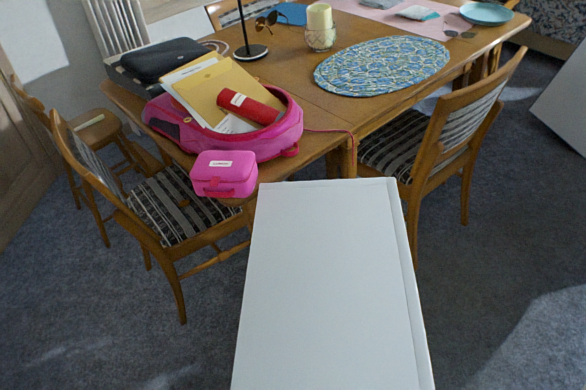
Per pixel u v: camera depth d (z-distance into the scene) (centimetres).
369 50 161.9
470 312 156.0
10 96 210.5
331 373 70.1
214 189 106.6
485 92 121.5
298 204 101.4
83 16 222.6
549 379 132.5
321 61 160.0
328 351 73.2
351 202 99.9
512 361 139.5
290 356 73.3
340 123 127.6
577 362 135.0
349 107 133.7
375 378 68.6
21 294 185.7
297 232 94.8
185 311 162.6
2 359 160.7
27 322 173.7
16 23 202.5
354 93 138.6
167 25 256.5
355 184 104.3
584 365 133.7
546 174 205.8
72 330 169.0
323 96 140.4
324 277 85.0
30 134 226.8
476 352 144.0
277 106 125.8
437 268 172.8
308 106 136.8
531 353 140.4
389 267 85.0
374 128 140.6
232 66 131.8
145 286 182.7
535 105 218.5
